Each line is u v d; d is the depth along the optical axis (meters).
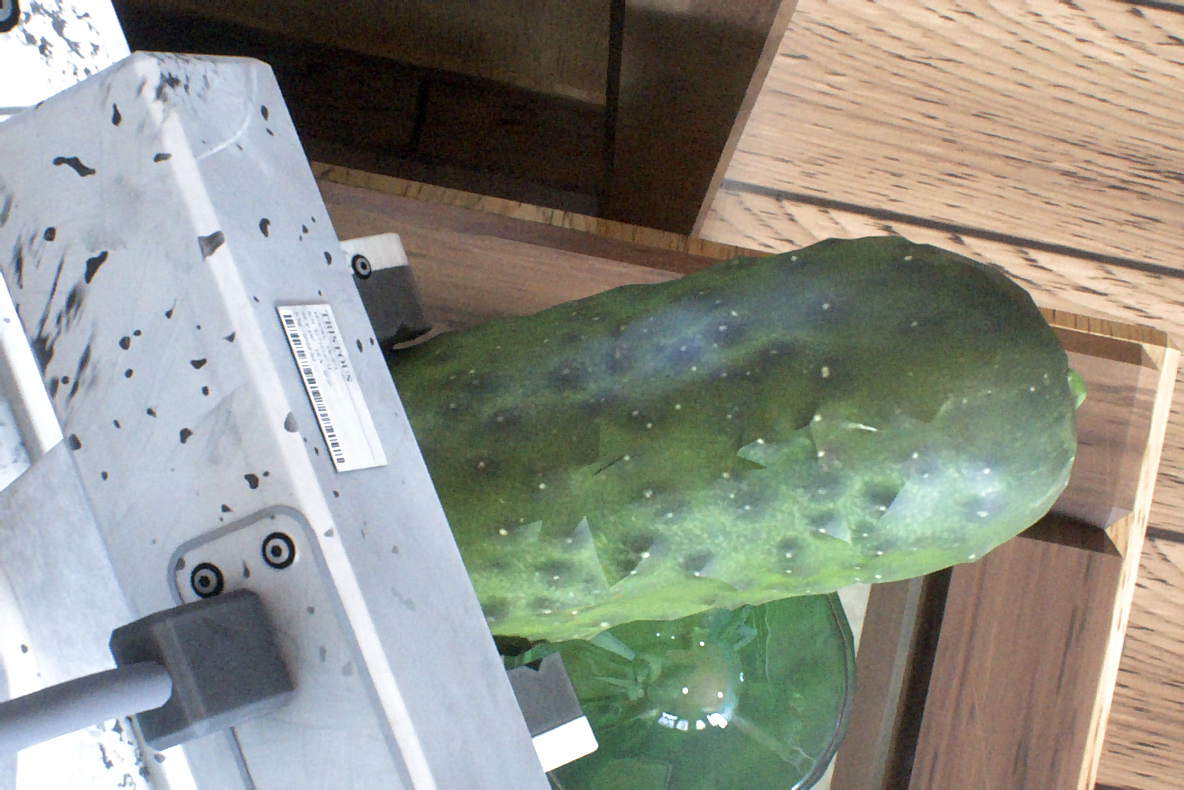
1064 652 0.586
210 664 0.259
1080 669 0.586
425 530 0.285
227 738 0.274
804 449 0.365
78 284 0.277
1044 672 0.586
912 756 0.586
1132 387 0.588
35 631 0.293
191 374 0.273
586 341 0.379
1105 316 1.460
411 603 0.277
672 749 0.767
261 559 0.271
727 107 0.748
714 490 0.368
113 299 0.276
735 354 0.370
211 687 0.258
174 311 0.273
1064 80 1.465
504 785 0.279
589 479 0.371
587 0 1.293
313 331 0.280
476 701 0.281
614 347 0.376
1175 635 1.455
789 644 0.768
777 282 0.376
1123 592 0.818
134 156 0.273
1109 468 0.588
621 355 0.375
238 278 0.272
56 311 0.278
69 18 0.348
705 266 0.592
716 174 0.905
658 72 0.711
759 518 0.369
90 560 0.284
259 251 0.277
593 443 0.371
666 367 0.372
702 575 0.375
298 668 0.271
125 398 0.276
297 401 0.272
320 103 1.291
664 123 0.803
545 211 0.824
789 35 1.465
